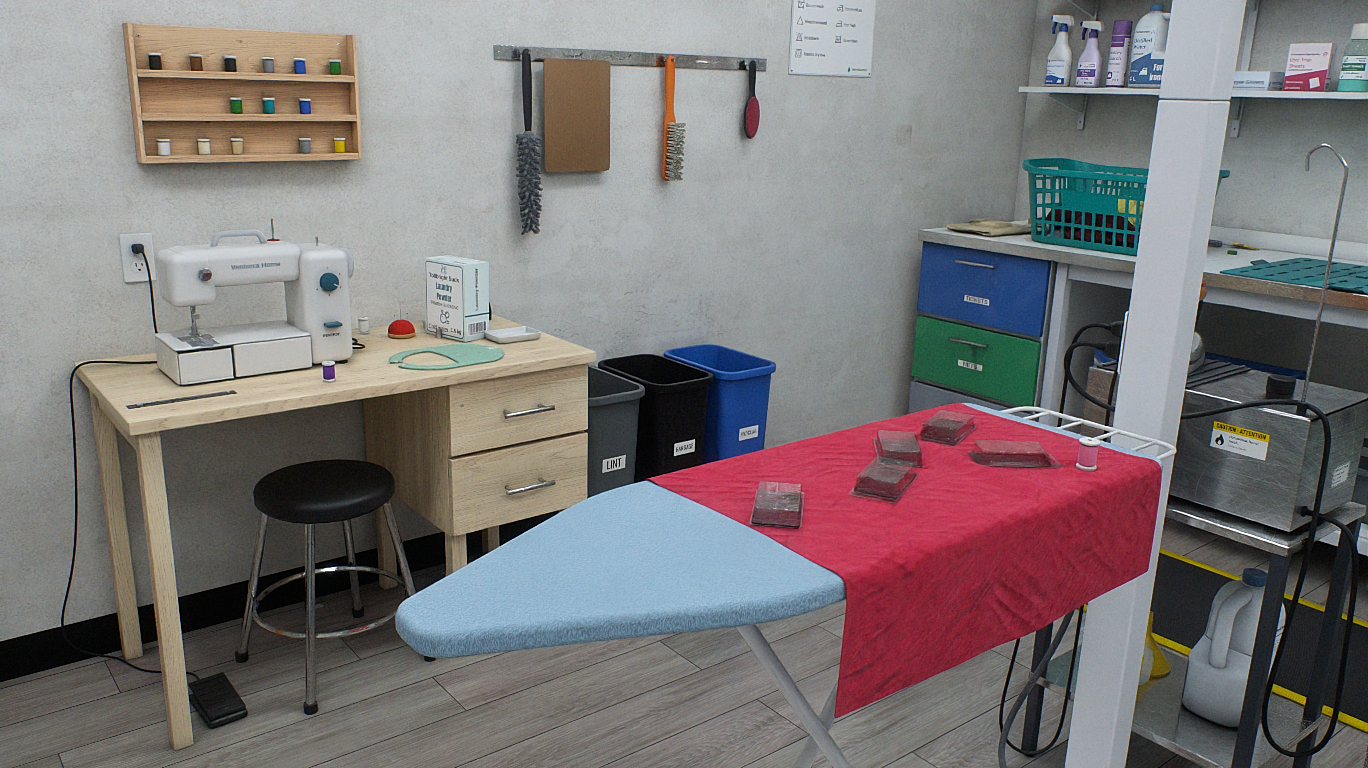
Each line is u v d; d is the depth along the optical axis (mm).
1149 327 1856
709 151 3493
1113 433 1786
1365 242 3561
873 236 4080
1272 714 2171
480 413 2552
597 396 3285
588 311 3339
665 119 3311
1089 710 2064
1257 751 2045
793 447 1600
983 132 4350
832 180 3875
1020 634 1425
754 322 3793
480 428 2562
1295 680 2672
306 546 2410
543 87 3066
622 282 3395
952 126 4221
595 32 3130
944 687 2612
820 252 3920
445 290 2763
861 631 1207
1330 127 3593
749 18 3472
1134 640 1993
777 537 1279
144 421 2067
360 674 2599
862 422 4289
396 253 2903
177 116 2447
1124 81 3960
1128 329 1887
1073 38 4273
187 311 2604
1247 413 1908
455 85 2899
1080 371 3975
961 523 1332
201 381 2310
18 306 2380
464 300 2724
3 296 2358
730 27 3432
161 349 2361
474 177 2995
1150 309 1850
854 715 2484
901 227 4168
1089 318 3931
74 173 2389
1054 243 3756
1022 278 3777
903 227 4176
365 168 2797
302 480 2521
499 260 3104
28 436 2451
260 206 2654
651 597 1122
